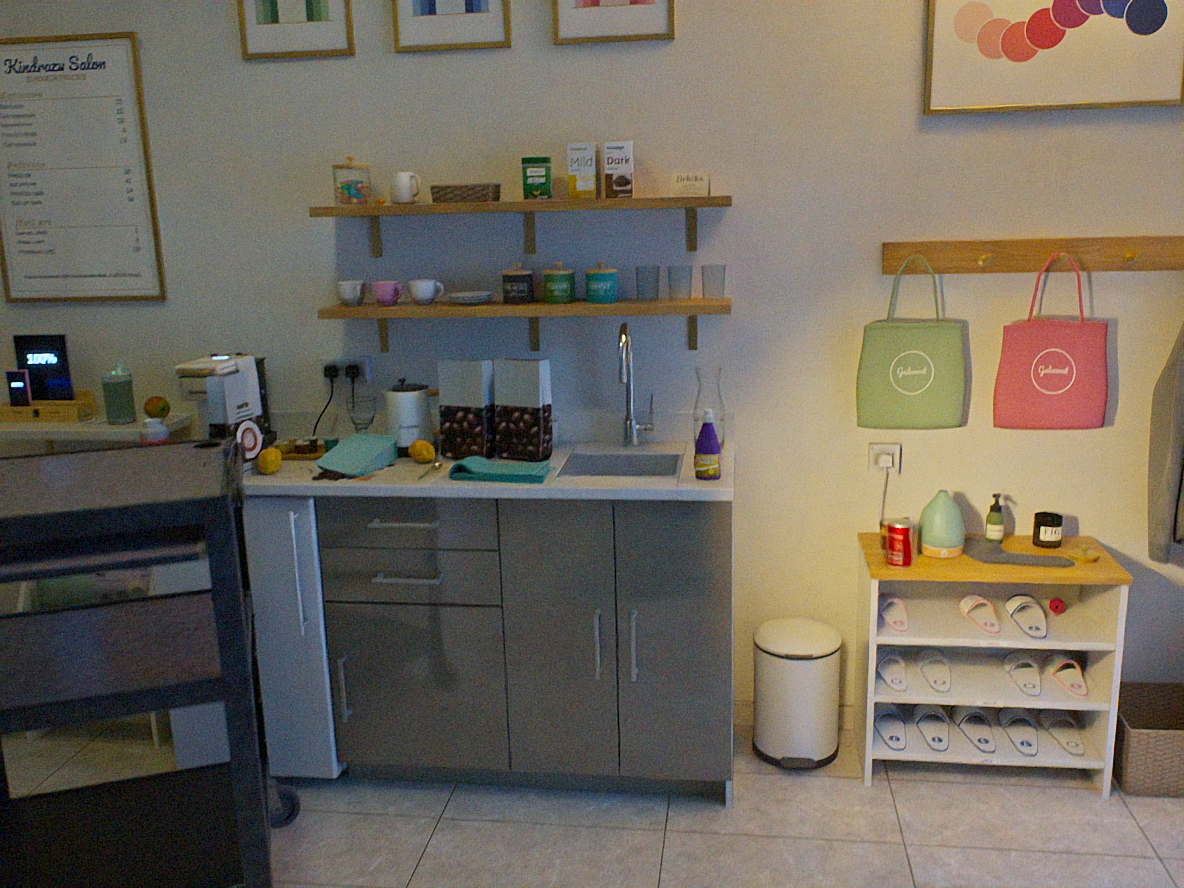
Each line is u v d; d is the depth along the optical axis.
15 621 2.502
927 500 3.067
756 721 3.099
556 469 2.840
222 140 3.111
